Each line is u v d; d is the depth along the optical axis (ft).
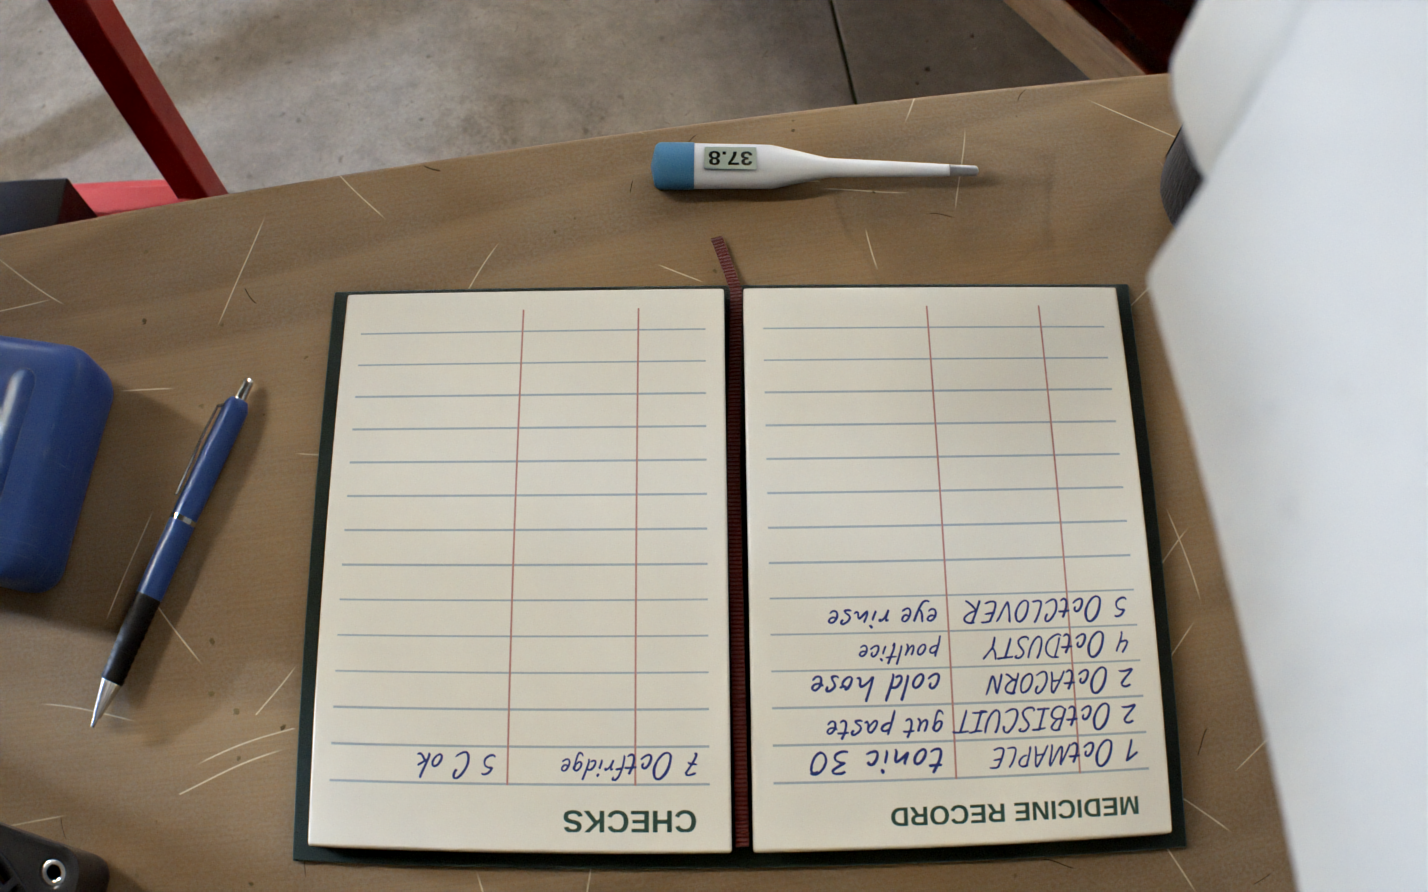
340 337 1.677
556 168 1.771
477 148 5.200
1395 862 0.303
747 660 1.535
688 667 1.507
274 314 1.697
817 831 1.442
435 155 5.190
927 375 1.632
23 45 5.422
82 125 5.264
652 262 1.722
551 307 1.664
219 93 5.307
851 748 1.475
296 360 1.674
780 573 1.546
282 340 1.684
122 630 1.520
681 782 1.462
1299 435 0.338
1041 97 1.813
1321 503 0.330
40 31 5.447
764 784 1.461
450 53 5.362
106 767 1.490
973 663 1.508
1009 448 1.599
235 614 1.558
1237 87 0.377
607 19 5.418
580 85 5.302
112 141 5.233
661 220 1.743
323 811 1.446
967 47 5.374
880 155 1.778
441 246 1.731
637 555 1.553
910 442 1.602
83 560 1.580
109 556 1.582
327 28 5.416
